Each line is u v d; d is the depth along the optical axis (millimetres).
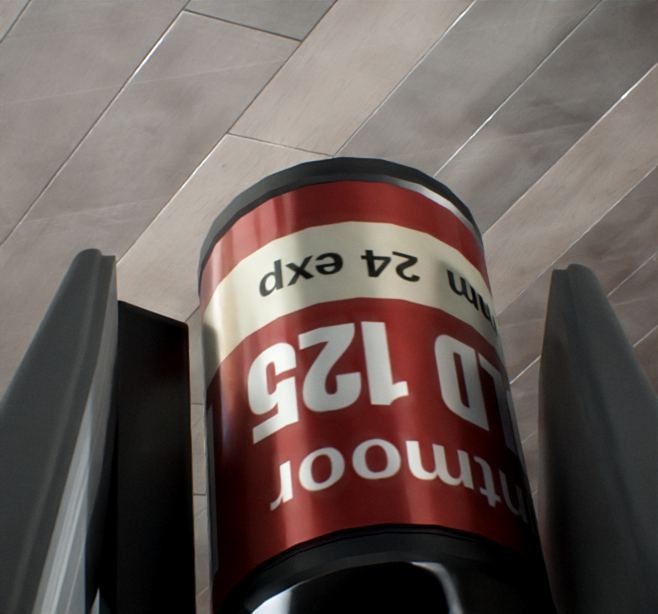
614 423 127
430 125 1933
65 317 134
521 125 1986
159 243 1953
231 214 154
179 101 1769
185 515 145
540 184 2096
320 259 145
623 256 2293
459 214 156
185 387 155
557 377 140
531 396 2534
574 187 2124
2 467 120
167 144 1818
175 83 1745
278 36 1737
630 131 2064
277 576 125
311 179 152
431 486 128
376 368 136
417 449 131
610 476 123
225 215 155
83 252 141
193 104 1780
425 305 142
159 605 137
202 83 1758
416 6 1764
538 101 1959
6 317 1976
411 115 1908
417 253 147
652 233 2269
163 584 139
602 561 123
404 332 139
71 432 124
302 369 137
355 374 136
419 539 125
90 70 1692
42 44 1643
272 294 144
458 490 129
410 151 1960
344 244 146
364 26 1764
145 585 138
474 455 133
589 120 2020
